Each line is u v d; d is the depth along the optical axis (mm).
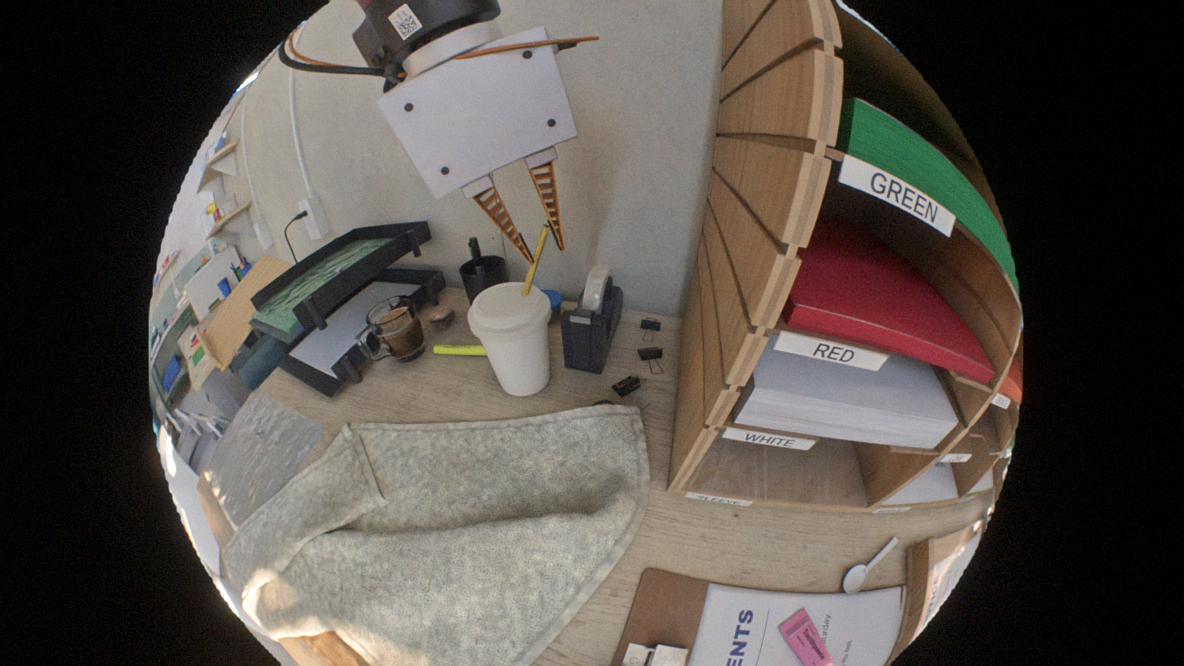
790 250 97
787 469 265
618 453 294
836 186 259
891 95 81
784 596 176
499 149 167
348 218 559
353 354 382
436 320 459
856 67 77
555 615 185
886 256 192
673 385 379
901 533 181
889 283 145
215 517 159
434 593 179
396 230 506
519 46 113
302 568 165
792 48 58
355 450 283
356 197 511
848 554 189
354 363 386
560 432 321
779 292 110
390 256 417
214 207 745
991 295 75
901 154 55
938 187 51
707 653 151
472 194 201
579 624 182
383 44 87
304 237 651
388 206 512
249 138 388
